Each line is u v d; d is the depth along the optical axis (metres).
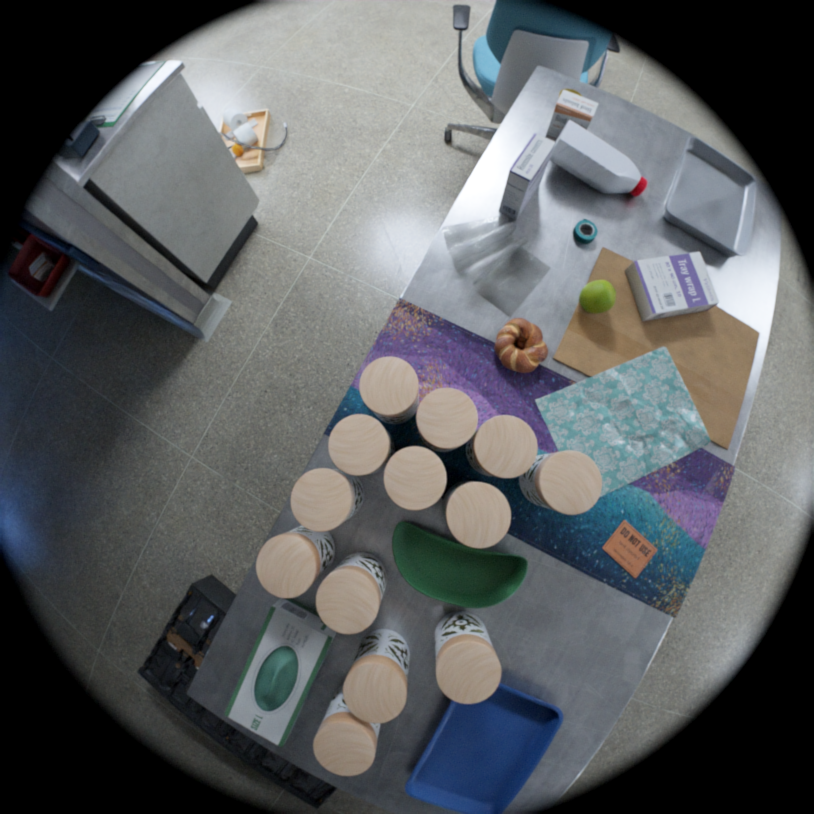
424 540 0.713
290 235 1.848
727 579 1.432
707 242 0.777
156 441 1.703
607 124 0.859
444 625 0.649
